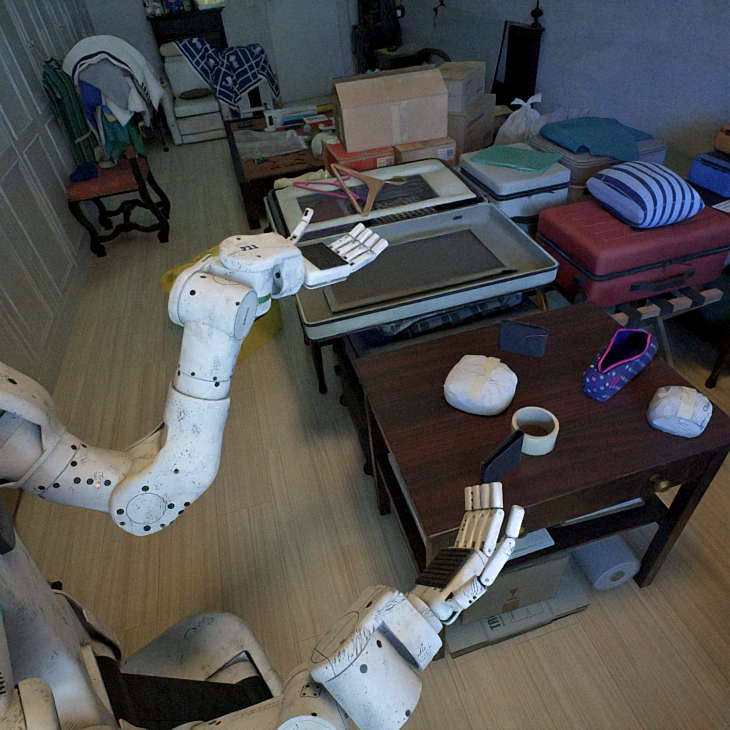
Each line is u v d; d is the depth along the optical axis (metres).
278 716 0.510
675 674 1.277
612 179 1.595
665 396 1.024
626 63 2.647
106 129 2.858
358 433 1.685
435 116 2.369
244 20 5.558
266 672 1.020
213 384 0.682
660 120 2.528
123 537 1.723
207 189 4.166
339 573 1.558
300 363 2.347
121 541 1.712
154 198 4.117
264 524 1.713
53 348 2.457
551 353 1.253
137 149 2.991
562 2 2.998
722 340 1.914
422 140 2.426
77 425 2.163
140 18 5.305
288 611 1.483
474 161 1.970
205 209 3.847
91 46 2.756
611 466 0.986
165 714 0.766
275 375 2.298
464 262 1.580
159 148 5.177
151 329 2.671
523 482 0.976
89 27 4.980
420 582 0.595
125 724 0.615
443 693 1.290
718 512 1.600
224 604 1.516
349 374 1.812
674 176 1.503
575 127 2.044
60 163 3.209
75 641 0.607
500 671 1.317
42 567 1.664
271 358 2.394
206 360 0.669
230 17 5.507
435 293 1.505
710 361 2.118
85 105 2.885
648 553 1.363
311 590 1.525
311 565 1.586
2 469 0.621
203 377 0.674
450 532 0.917
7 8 2.957
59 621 0.566
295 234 0.874
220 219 3.680
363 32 5.342
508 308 1.585
